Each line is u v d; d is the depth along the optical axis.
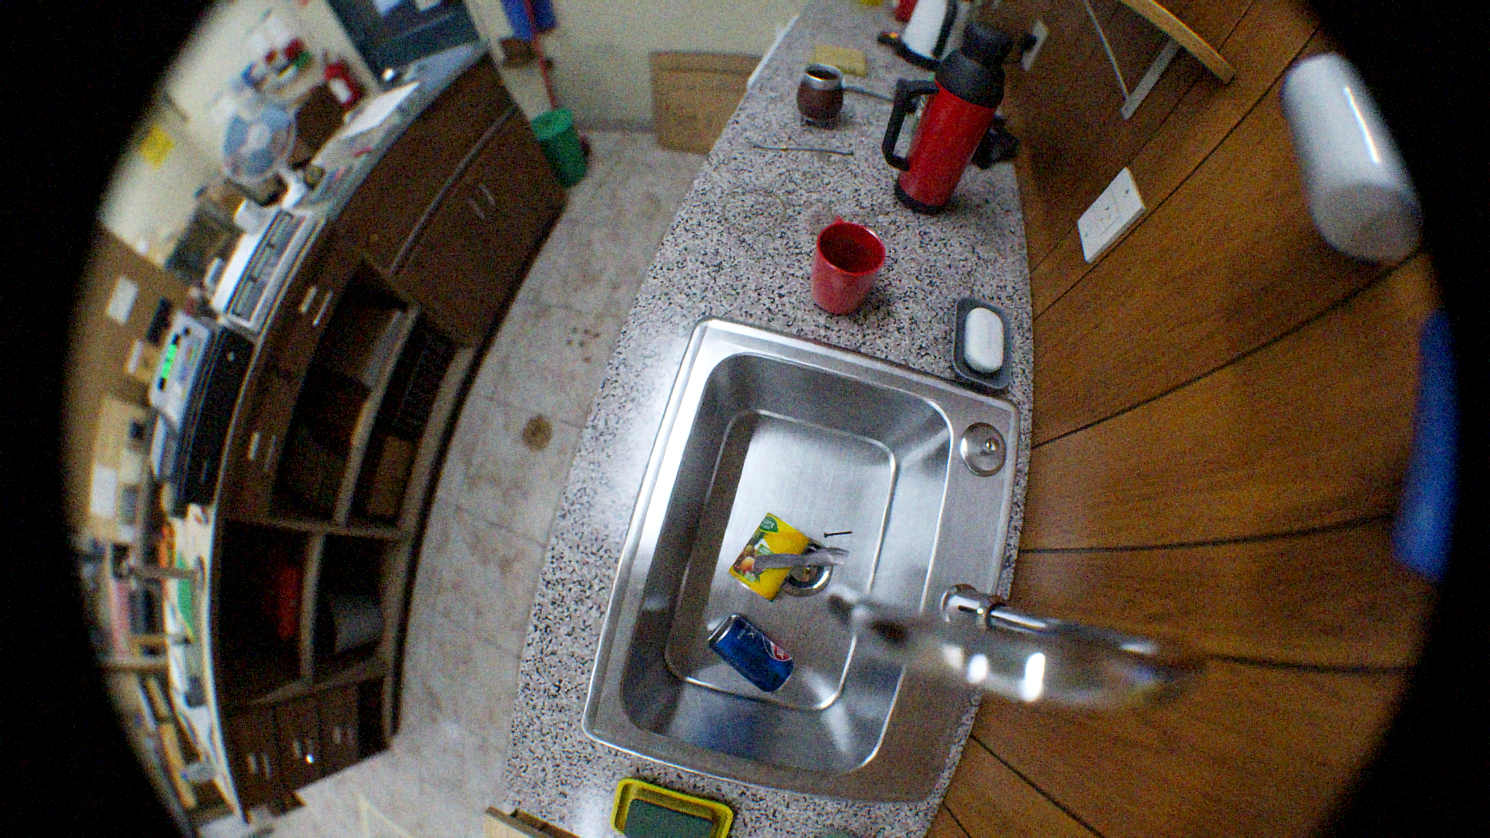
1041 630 0.256
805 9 0.771
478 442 1.352
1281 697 0.070
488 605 1.211
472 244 1.123
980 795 0.305
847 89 0.643
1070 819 0.180
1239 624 0.125
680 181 1.652
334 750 0.635
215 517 0.363
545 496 1.312
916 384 0.484
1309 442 0.098
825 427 0.646
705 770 0.370
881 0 0.795
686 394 0.476
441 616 1.187
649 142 1.731
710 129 1.580
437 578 1.222
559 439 1.360
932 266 0.531
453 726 1.077
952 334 0.495
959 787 0.346
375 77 1.157
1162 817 0.105
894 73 0.674
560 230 1.586
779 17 1.050
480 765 1.043
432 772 1.004
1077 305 0.406
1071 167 0.414
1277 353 0.127
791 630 0.574
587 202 1.626
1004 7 0.587
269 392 0.518
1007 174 0.597
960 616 0.380
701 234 0.535
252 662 0.491
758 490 0.623
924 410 0.500
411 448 1.216
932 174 0.476
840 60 0.667
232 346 0.385
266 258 0.453
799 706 0.543
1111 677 0.085
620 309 1.483
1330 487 0.077
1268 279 0.129
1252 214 0.132
